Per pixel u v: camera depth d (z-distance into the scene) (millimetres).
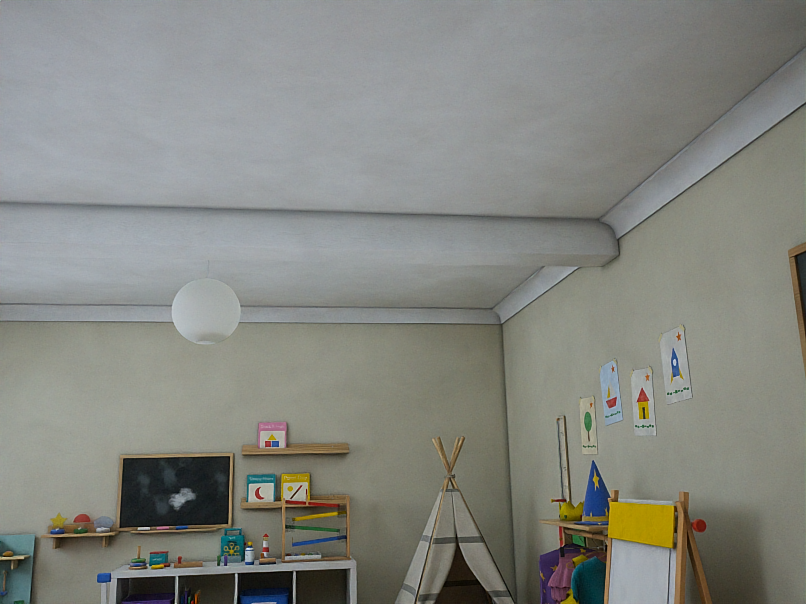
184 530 5035
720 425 2852
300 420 5364
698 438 3002
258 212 3498
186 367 5327
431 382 5565
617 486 3727
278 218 3506
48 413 5125
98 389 5207
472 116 2648
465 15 2068
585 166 3102
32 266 4309
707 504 2934
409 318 5630
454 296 5271
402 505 5340
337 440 5372
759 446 2617
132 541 5028
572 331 4332
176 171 3051
